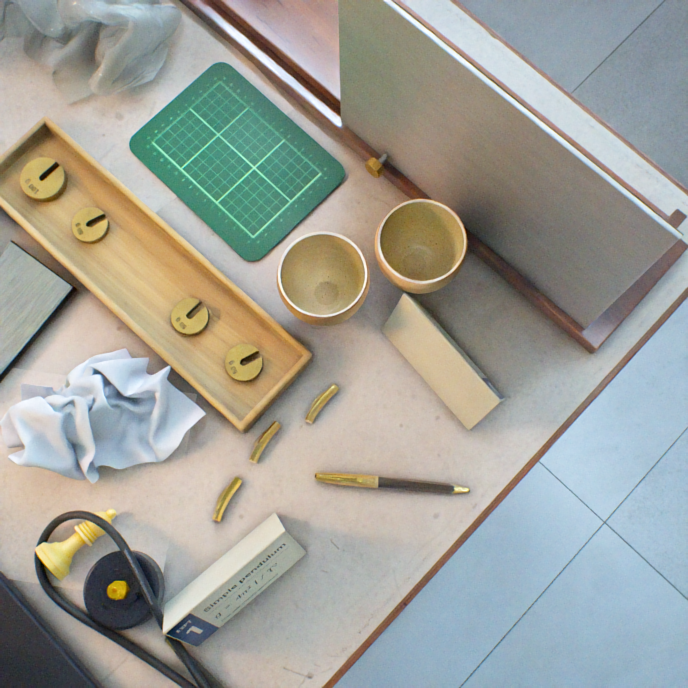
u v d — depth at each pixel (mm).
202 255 764
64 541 705
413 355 746
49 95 827
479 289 775
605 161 805
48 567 684
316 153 806
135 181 804
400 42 602
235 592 674
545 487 1519
